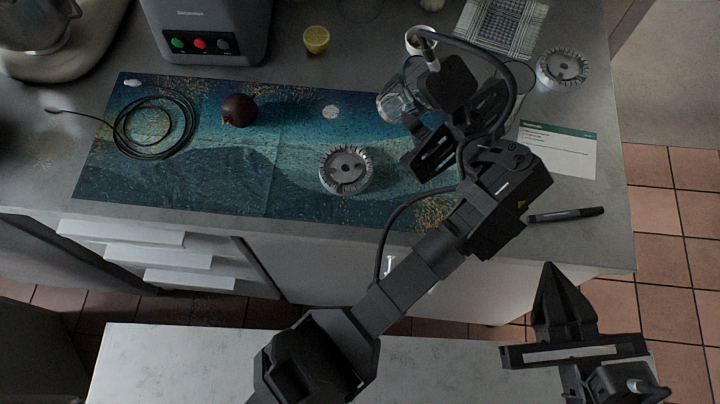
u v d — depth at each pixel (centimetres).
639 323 163.3
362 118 92.7
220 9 83.6
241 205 85.7
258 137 91.4
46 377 137.6
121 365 80.7
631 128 194.6
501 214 45.9
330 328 49.9
